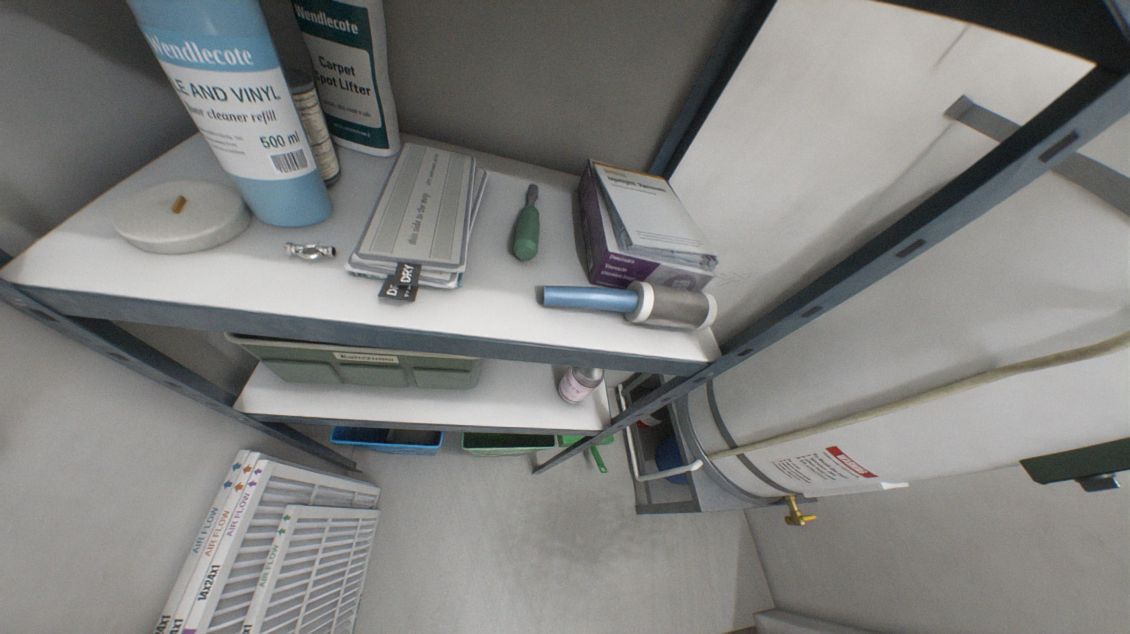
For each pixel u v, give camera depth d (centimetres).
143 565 33.4
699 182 56.0
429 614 83.2
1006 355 36.8
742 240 68.6
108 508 29.3
